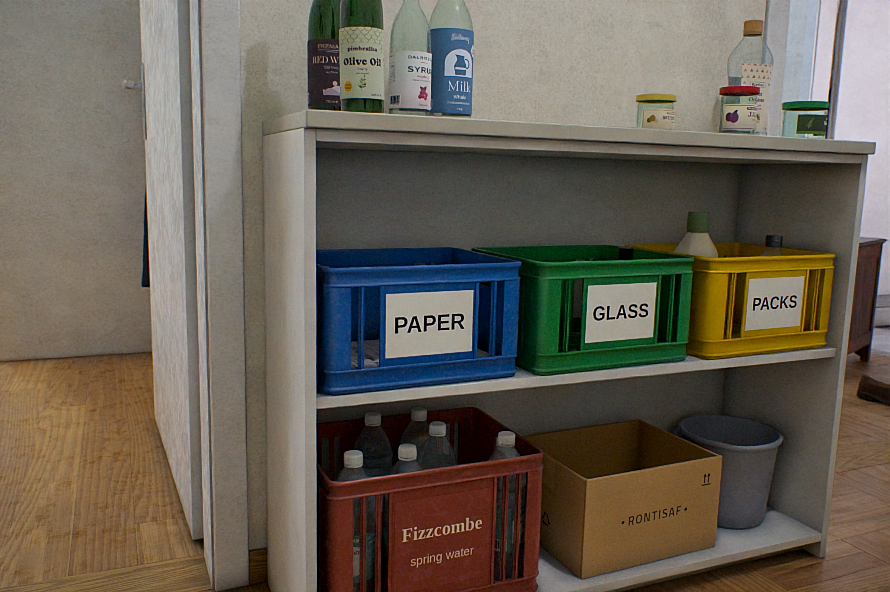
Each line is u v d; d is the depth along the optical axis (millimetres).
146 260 3168
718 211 1833
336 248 1469
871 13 4055
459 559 1320
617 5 1661
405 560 1277
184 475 1763
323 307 1169
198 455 1651
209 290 1392
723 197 1833
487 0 1539
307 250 1118
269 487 1460
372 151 1469
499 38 1562
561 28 1615
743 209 1841
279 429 1345
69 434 2336
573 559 1472
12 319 3171
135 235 3312
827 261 1584
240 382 1440
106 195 3242
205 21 1321
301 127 1105
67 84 3122
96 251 3260
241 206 1392
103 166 3221
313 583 1203
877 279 3515
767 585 1560
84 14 3109
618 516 1467
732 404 1900
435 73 1385
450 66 1375
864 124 4155
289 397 1255
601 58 1665
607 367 1390
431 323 1236
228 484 1460
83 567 1564
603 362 1385
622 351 1401
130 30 3184
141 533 1716
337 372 1176
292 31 1397
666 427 1871
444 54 1372
